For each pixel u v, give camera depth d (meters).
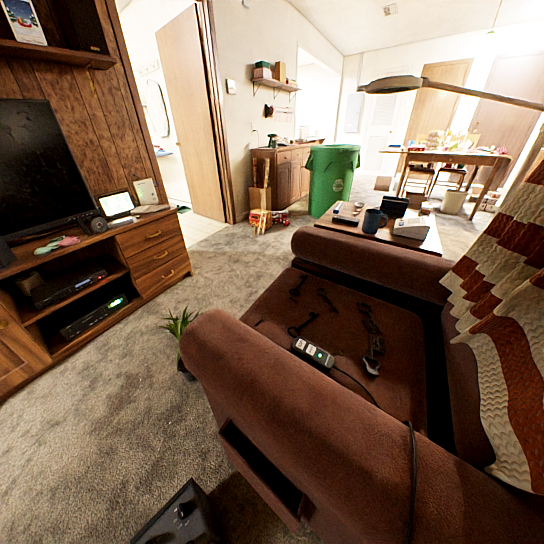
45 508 0.673
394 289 0.772
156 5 2.150
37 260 0.924
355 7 2.691
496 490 0.255
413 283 0.703
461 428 0.367
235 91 2.180
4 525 0.637
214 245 2.291
